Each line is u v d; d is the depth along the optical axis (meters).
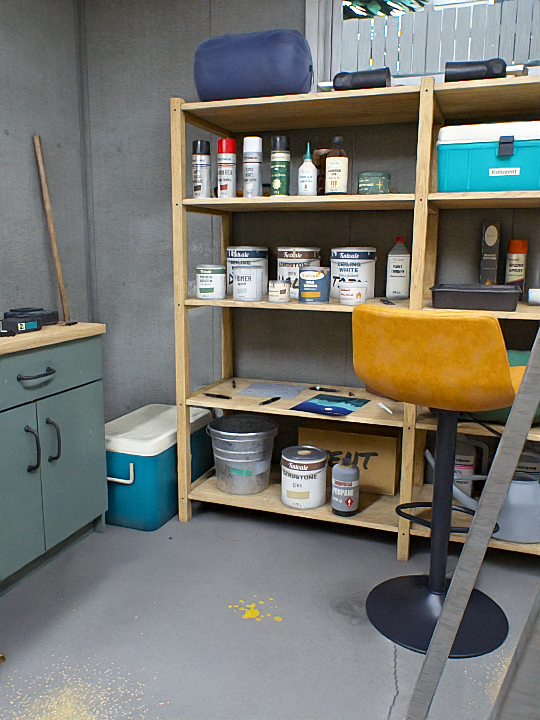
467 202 1.993
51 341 1.897
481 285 2.209
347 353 2.537
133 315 2.858
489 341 1.366
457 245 2.318
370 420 2.079
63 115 2.643
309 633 1.716
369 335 1.522
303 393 2.429
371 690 1.496
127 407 2.958
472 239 2.296
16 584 1.941
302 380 2.626
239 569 2.055
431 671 0.767
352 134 2.379
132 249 2.800
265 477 2.411
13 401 1.790
